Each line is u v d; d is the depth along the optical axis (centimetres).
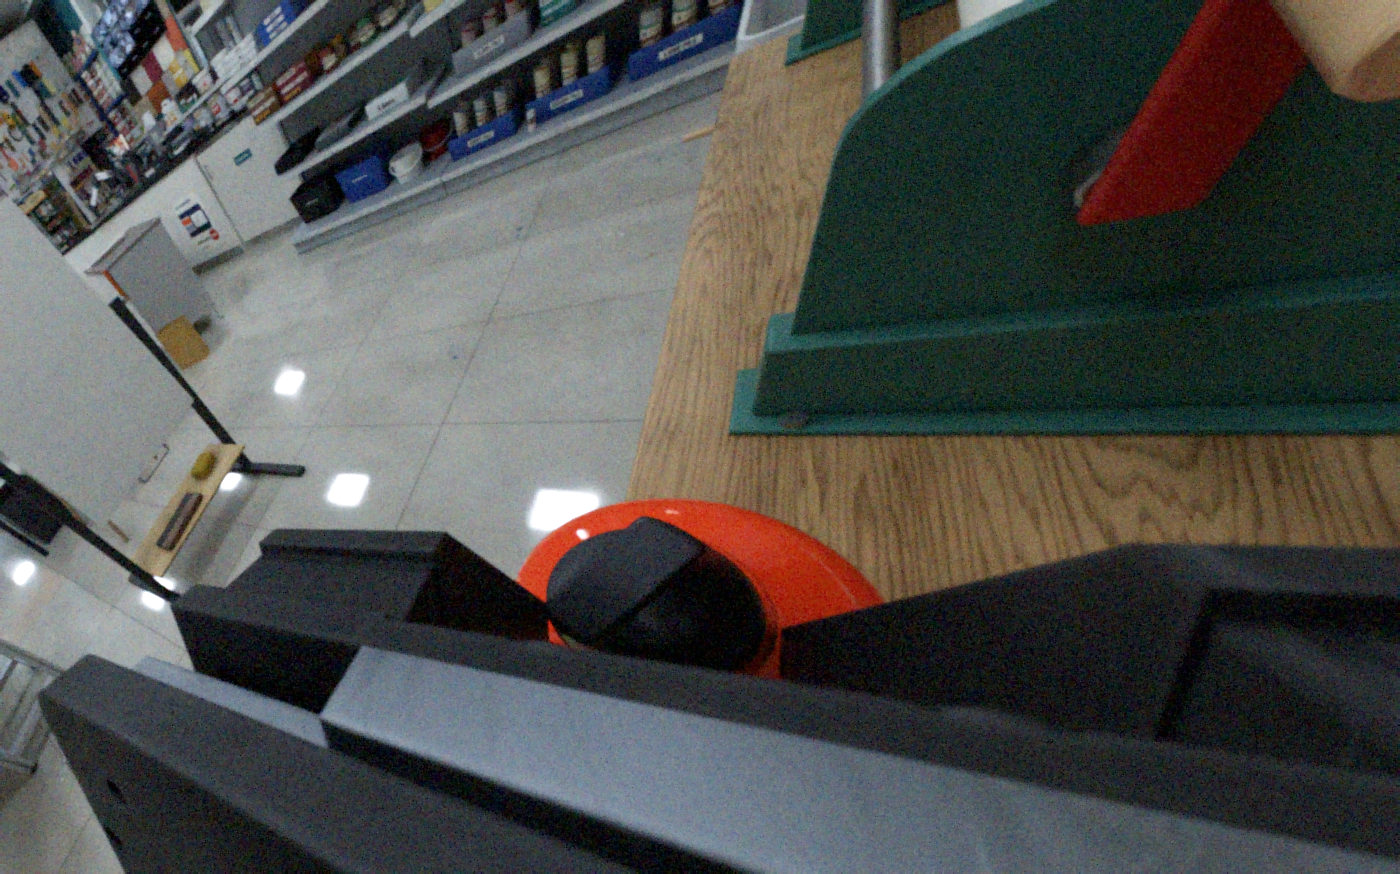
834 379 29.1
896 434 28.6
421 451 165.4
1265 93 15.0
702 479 33.4
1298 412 20.9
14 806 175.5
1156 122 16.3
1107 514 22.5
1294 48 14.3
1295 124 16.9
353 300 265.1
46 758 181.3
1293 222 18.3
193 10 734.1
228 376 301.5
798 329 29.1
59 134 912.6
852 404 29.7
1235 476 21.1
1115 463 23.3
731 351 37.7
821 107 47.5
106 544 170.7
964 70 19.3
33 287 144.6
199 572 196.4
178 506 194.4
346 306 265.6
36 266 144.8
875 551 26.2
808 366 29.3
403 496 157.7
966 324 24.7
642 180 184.9
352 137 280.2
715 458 33.7
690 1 185.1
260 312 337.4
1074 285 22.3
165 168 433.2
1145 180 17.3
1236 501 20.7
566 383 147.4
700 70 187.8
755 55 58.5
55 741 184.3
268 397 253.8
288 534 6.6
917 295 25.2
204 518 218.7
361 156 316.4
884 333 26.6
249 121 352.9
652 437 37.2
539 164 237.7
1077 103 18.6
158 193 453.1
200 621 5.0
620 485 119.0
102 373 159.9
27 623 256.3
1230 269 19.8
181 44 737.2
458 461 153.3
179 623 5.3
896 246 24.2
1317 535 19.2
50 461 150.2
